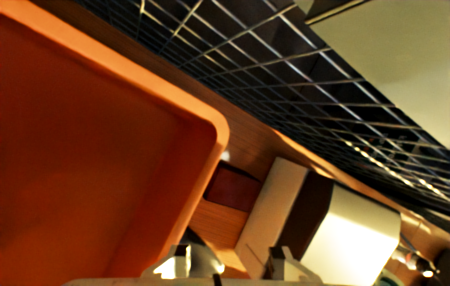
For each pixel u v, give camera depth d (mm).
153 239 241
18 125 265
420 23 86
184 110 223
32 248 292
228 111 357
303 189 319
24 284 296
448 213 566
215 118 212
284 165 369
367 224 311
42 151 277
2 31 249
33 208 284
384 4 85
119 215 321
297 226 305
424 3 79
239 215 398
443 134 154
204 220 375
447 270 608
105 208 313
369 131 1381
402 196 645
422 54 99
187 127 299
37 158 276
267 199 372
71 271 312
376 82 131
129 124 304
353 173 743
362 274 333
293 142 413
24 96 263
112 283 133
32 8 155
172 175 273
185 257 170
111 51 173
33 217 286
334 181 291
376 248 327
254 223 377
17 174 273
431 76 109
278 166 381
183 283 132
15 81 258
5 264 286
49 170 283
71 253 308
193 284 131
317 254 294
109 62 174
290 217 320
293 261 164
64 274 310
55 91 271
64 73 271
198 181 217
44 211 289
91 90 283
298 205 316
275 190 364
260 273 330
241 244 385
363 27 99
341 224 293
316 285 132
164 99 211
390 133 1282
